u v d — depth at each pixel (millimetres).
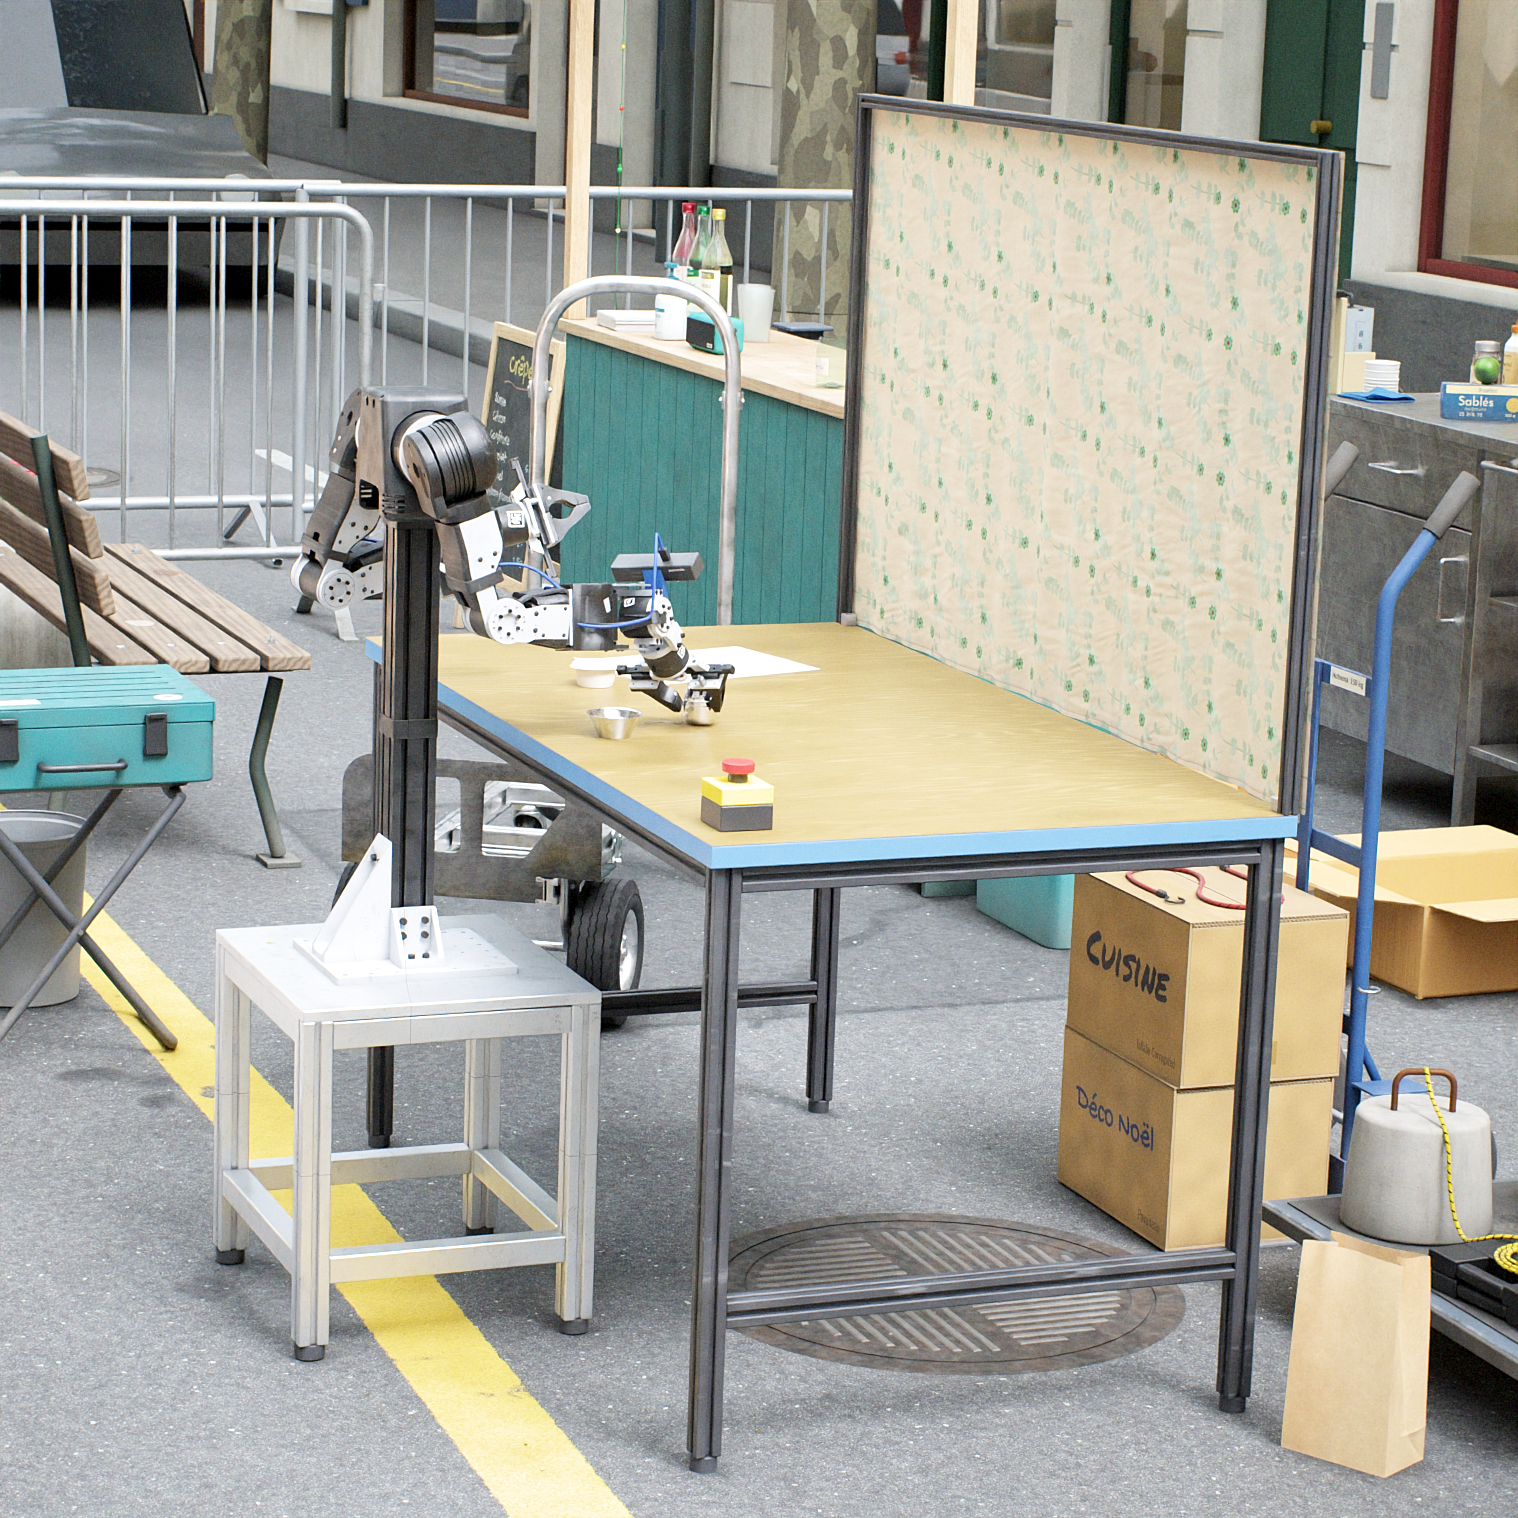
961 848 4912
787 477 8530
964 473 5969
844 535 6342
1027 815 5021
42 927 6928
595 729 5410
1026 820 4992
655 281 7783
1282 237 5069
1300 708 5049
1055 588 5710
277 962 5436
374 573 5501
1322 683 9143
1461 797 8614
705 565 8999
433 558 5346
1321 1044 5881
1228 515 5235
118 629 8156
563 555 9896
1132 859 5023
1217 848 5056
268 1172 5661
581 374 9718
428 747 5398
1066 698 5680
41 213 10322
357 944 5413
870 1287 5004
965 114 5870
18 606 9242
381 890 5411
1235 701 5236
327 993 5289
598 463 9631
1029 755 5393
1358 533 8967
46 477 7748
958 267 5971
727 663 5446
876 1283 5023
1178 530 5362
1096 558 5588
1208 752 5307
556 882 6834
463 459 5155
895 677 5928
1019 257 5779
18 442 8080
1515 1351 5082
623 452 9465
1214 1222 5878
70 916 6587
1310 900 5919
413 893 5429
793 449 8492
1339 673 5907
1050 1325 5535
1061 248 5639
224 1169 5634
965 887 8024
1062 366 5653
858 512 6346
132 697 6572
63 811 7901
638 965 7039
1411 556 5782
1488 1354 5114
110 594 7712
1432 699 8706
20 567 8796
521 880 6845
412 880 5425
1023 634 5820
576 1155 5381
